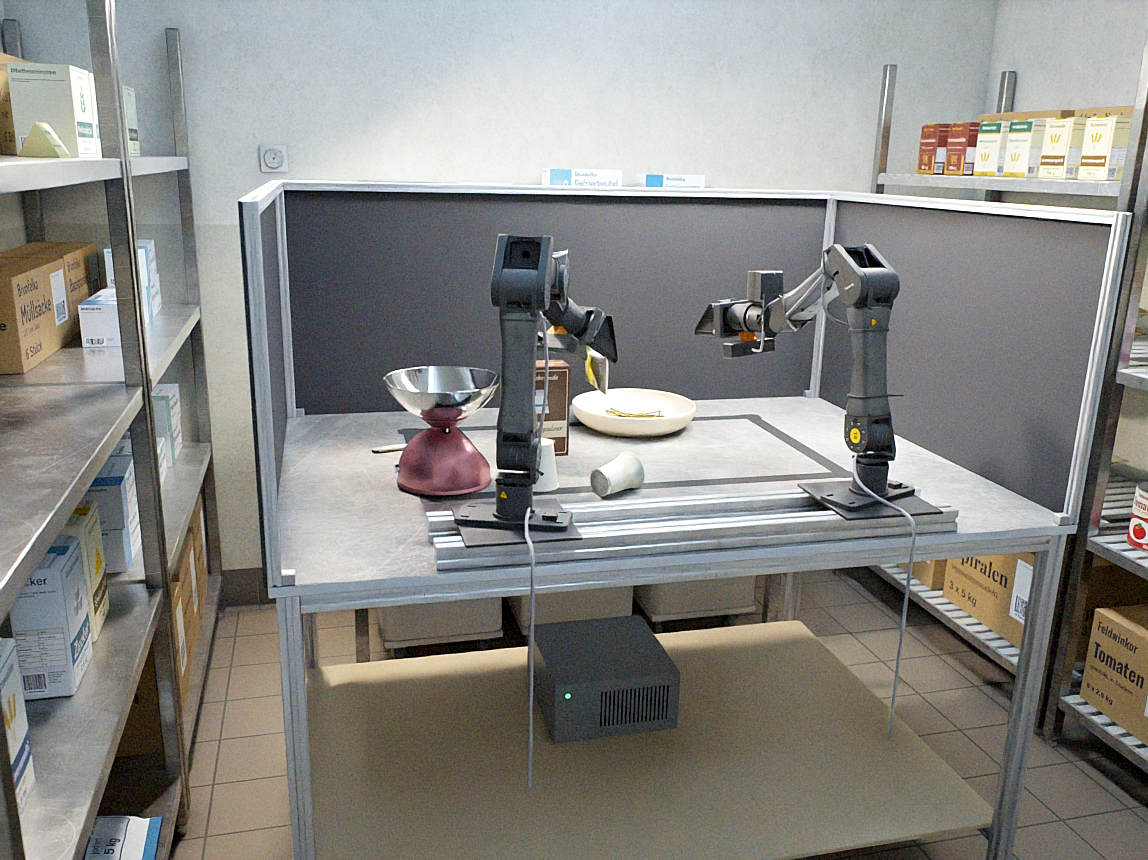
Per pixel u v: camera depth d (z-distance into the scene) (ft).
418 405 5.949
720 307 6.765
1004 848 6.572
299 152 9.905
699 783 6.930
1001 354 6.504
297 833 5.202
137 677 5.801
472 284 7.958
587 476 6.559
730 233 8.385
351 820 6.453
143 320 6.549
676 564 5.291
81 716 5.265
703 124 10.893
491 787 6.828
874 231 7.932
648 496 6.198
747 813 6.623
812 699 8.058
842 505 5.603
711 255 8.396
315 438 7.272
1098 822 7.799
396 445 7.047
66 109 6.199
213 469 10.340
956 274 6.929
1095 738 8.956
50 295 7.355
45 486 4.499
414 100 10.051
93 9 5.800
